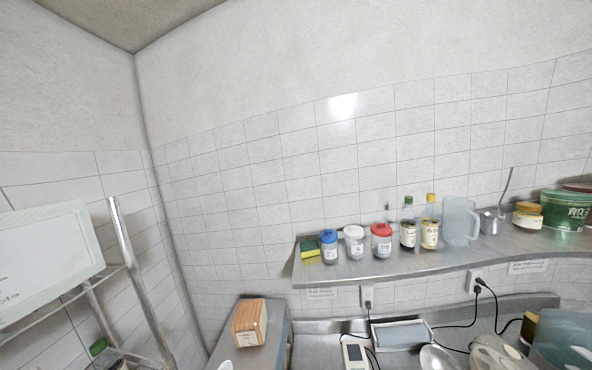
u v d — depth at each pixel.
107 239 0.534
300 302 0.789
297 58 0.583
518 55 0.457
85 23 0.465
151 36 0.616
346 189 0.649
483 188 0.561
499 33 0.455
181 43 0.633
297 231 0.717
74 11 0.426
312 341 0.758
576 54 0.436
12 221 0.224
